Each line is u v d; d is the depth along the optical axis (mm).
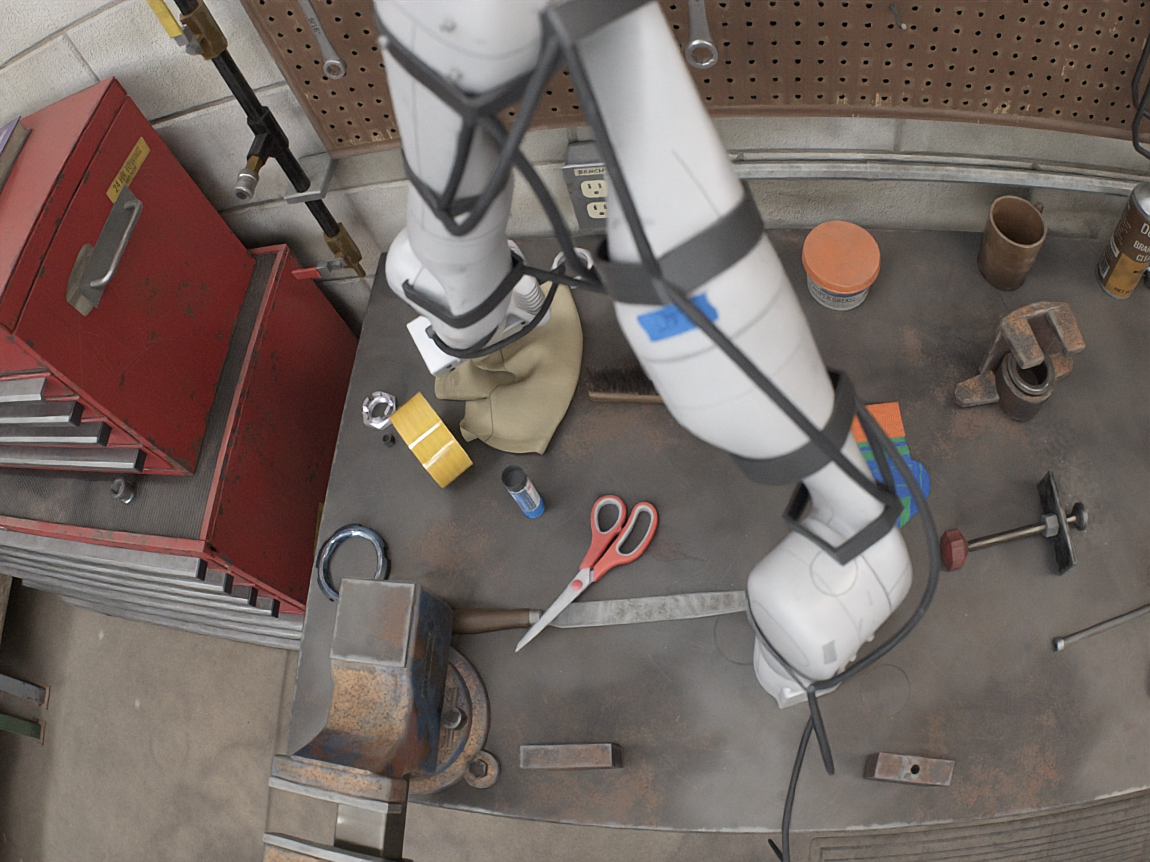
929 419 837
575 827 1542
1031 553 742
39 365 697
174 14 738
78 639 2007
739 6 687
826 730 724
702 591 817
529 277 767
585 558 842
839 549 463
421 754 719
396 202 1052
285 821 1661
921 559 774
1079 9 575
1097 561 715
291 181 916
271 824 1663
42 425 781
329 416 1229
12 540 1036
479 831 1576
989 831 1316
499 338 823
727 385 386
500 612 831
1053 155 797
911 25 663
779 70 754
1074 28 599
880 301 914
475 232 481
